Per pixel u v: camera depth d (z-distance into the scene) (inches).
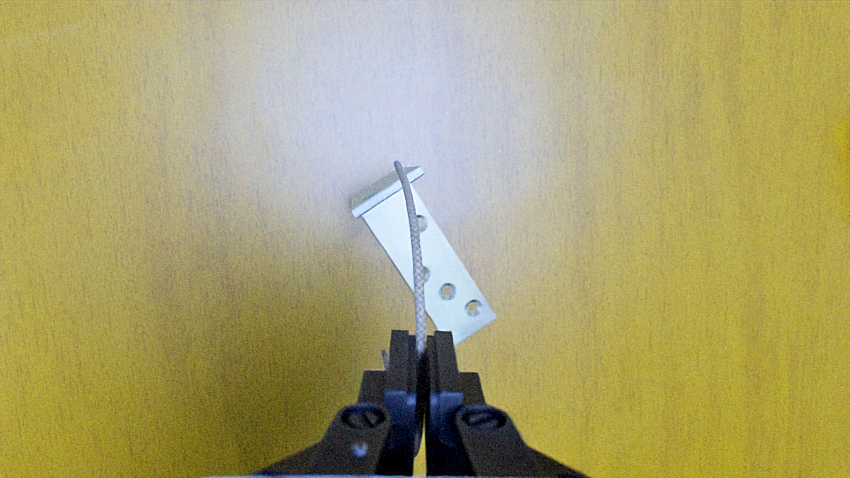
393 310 14.99
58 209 13.43
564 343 15.86
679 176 15.75
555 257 15.49
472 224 15.02
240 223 14.10
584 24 14.80
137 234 13.77
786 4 15.59
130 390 14.21
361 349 14.99
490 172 14.91
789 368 17.09
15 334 13.63
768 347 16.88
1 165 13.12
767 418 17.20
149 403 14.32
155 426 14.42
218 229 14.04
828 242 16.74
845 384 17.47
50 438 14.06
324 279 14.60
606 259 15.73
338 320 14.79
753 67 15.67
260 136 13.92
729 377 16.81
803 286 16.80
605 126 15.24
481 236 15.10
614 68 15.07
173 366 14.30
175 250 13.95
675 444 16.82
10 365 13.70
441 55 14.33
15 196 13.25
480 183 14.91
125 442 14.36
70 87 13.14
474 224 15.03
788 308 16.82
